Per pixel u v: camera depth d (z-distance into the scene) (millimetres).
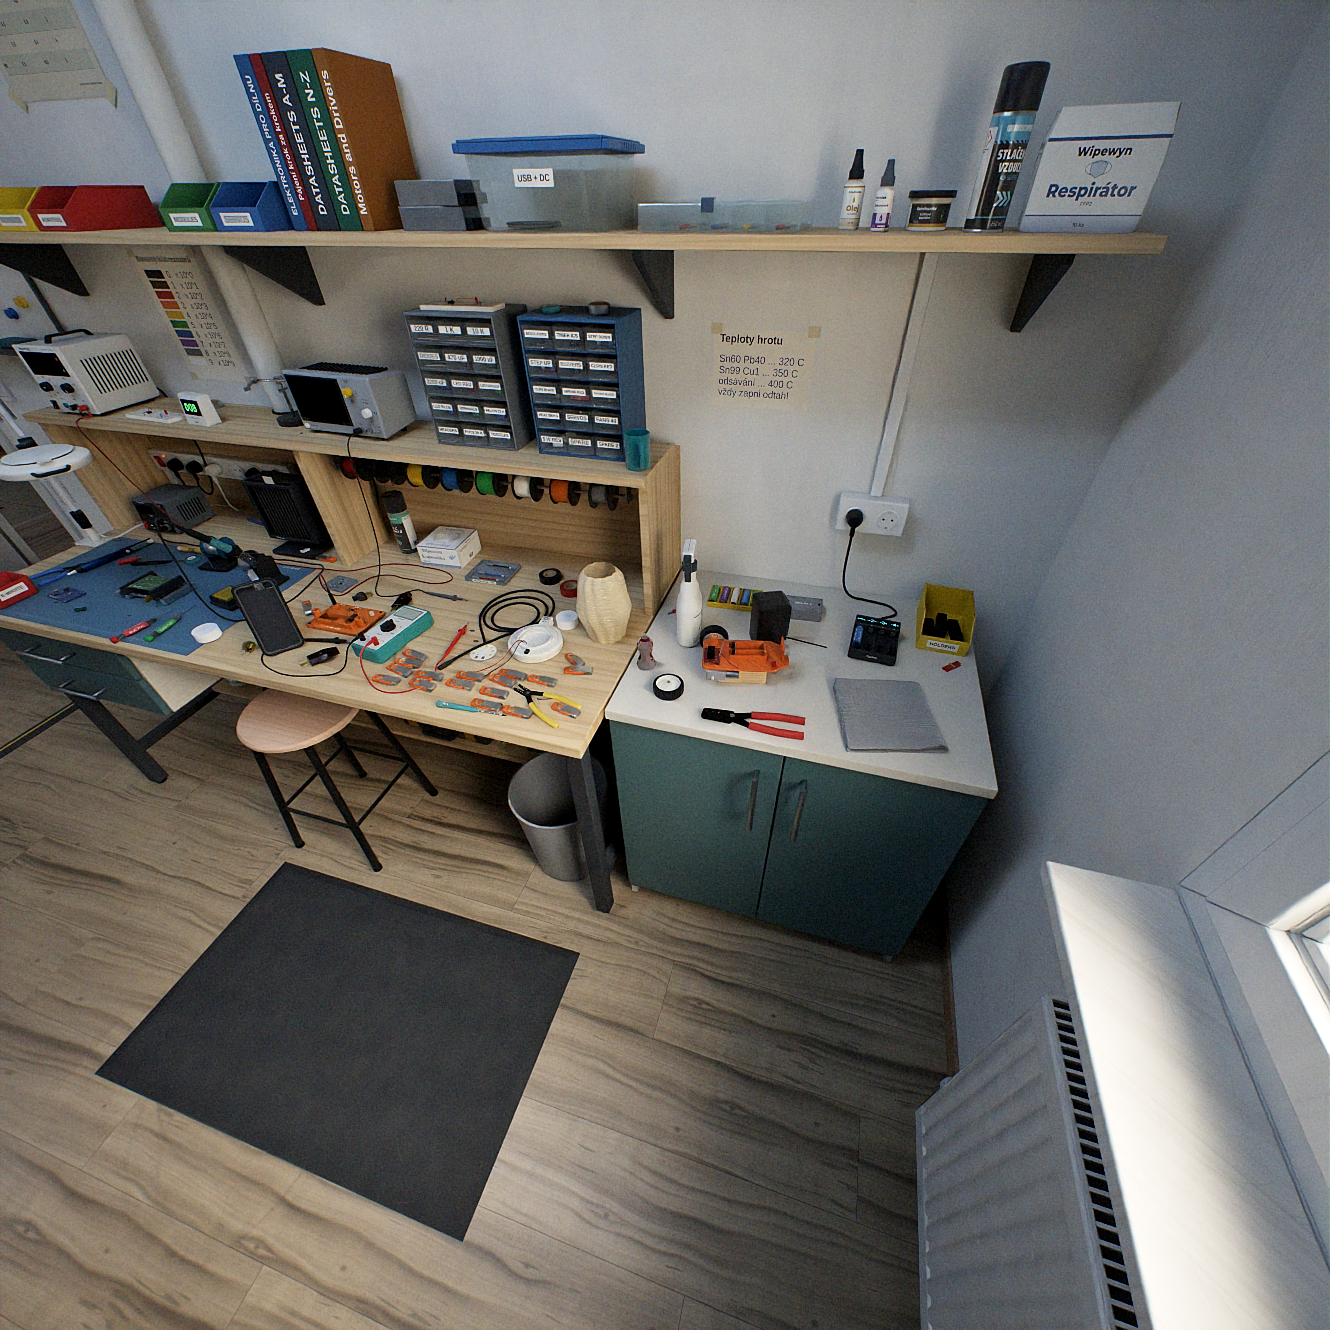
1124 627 936
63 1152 1223
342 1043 1370
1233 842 635
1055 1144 657
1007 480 1195
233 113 1170
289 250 1265
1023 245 784
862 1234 1114
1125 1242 481
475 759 2058
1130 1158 512
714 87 944
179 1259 1098
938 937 1552
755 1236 1113
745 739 1070
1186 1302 446
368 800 1924
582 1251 1100
